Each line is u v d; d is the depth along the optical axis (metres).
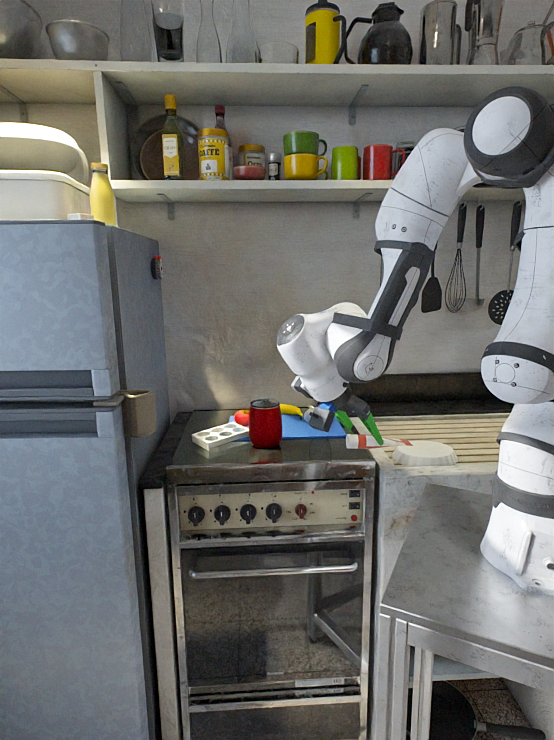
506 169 0.612
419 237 0.728
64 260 0.861
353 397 0.958
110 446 0.940
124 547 0.992
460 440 1.316
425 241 0.733
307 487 1.107
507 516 0.728
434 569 0.739
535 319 0.629
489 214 1.527
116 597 1.014
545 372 0.600
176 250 1.495
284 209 1.486
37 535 0.981
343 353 0.781
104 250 0.891
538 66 1.218
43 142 1.148
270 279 1.530
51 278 0.868
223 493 1.098
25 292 0.874
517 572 0.707
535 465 0.685
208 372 1.585
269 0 1.362
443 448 1.182
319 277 1.538
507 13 1.407
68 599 1.014
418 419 1.503
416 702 1.120
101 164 1.052
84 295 0.876
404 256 0.722
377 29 1.241
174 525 1.108
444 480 1.079
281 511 1.133
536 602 0.665
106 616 1.023
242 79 1.222
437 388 1.621
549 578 0.698
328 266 1.532
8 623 1.027
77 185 1.074
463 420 1.492
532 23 1.294
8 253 0.859
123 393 0.984
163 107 1.406
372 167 1.266
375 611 1.195
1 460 0.946
